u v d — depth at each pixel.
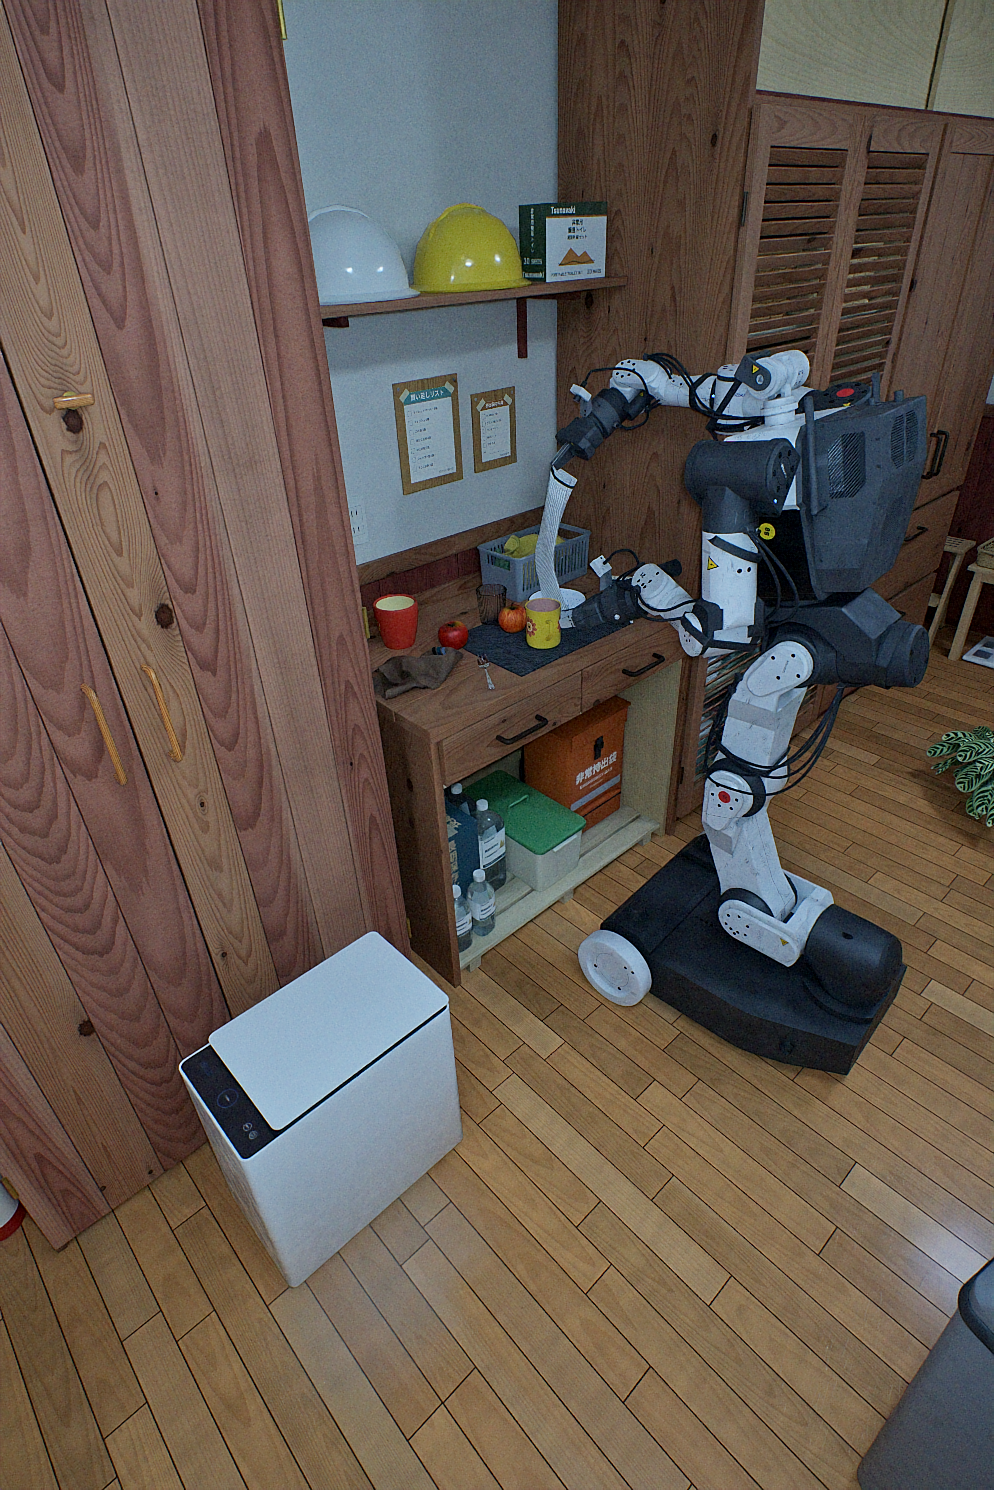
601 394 1.825
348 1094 1.373
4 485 0.998
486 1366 1.390
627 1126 1.750
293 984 1.530
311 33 1.468
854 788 2.753
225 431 1.159
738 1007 1.801
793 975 1.871
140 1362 1.415
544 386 2.181
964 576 3.681
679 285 1.807
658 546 2.145
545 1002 2.041
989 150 2.228
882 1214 1.576
